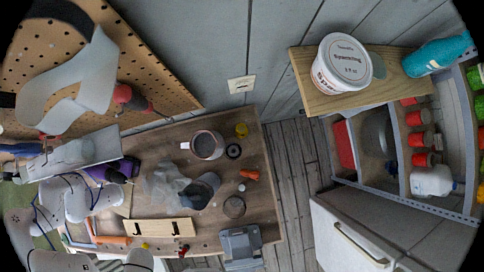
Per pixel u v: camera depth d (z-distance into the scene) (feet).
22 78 0.307
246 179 2.327
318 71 0.840
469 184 0.832
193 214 2.309
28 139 0.810
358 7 0.599
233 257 1.950
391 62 0.985
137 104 0.870
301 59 0.982
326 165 5.205
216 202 2.316
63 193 1.148
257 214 2.307
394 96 0.976
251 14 0.648
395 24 0.698
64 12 0.167
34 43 0.236
